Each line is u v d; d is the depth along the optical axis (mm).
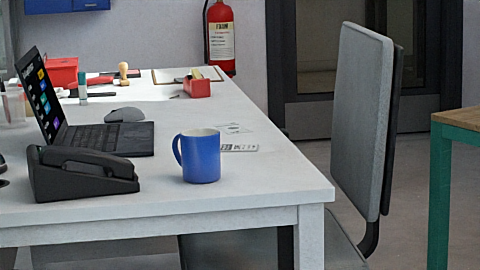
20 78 1850
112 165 1639
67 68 2781
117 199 1620
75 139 2049
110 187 1637
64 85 2792
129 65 4731
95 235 1610
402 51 1943
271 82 4876
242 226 1654
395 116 1976
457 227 3579
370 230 2239
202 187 1679
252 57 4834
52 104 2088
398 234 3528
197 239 2215
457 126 2075
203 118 2295
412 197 4002
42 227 1590
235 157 1892
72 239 1605
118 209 1591
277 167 1802
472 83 5087
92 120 2317
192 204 1612
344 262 2036
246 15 4774
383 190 2024
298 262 1693
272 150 1941
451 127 2095
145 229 1624
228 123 2223
